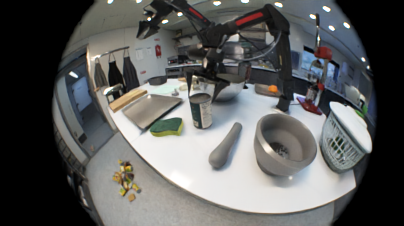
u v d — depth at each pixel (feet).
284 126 0.668
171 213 1.566
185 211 1.721
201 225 1.345
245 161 0.668
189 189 0.486
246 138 0.876
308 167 0.467
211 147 0.805
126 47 3.581
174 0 0.631
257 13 0.596
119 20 1.567
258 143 0.488
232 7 3.490
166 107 1.432
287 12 2.255
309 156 0.312
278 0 1.569
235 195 0.447
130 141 0.789
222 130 0.987
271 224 1.032
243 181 0.528
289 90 0.975
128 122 1.086
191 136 0.919
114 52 2.928
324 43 2.565
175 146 0.805
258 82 5.496
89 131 3.619
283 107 1.168
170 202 1.906
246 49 5.250
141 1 1.246
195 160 0.692
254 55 6.345
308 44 3.668
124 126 1.000
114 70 3.409
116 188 1.518
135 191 1.842
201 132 0.967
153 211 1.439
